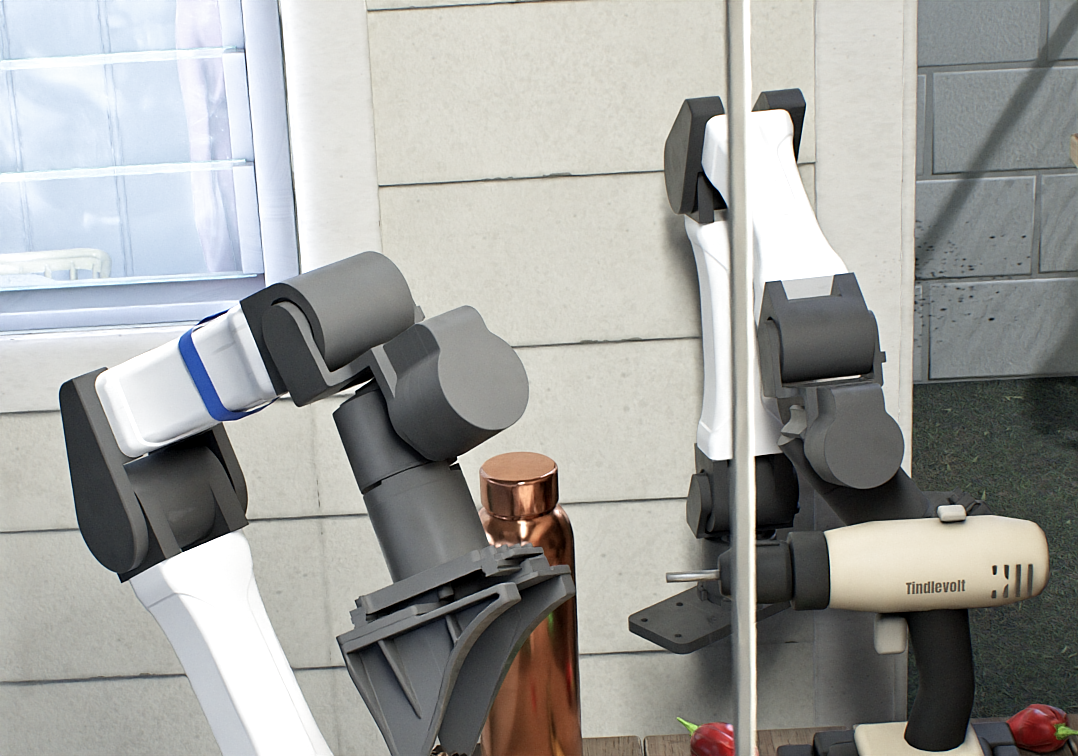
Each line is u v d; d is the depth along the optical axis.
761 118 2.012
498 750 1.935
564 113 2.224
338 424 1.466
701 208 2.076
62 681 2.450
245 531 2.386
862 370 1.890
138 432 1.616
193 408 1.573
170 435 1.603
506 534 1.864
